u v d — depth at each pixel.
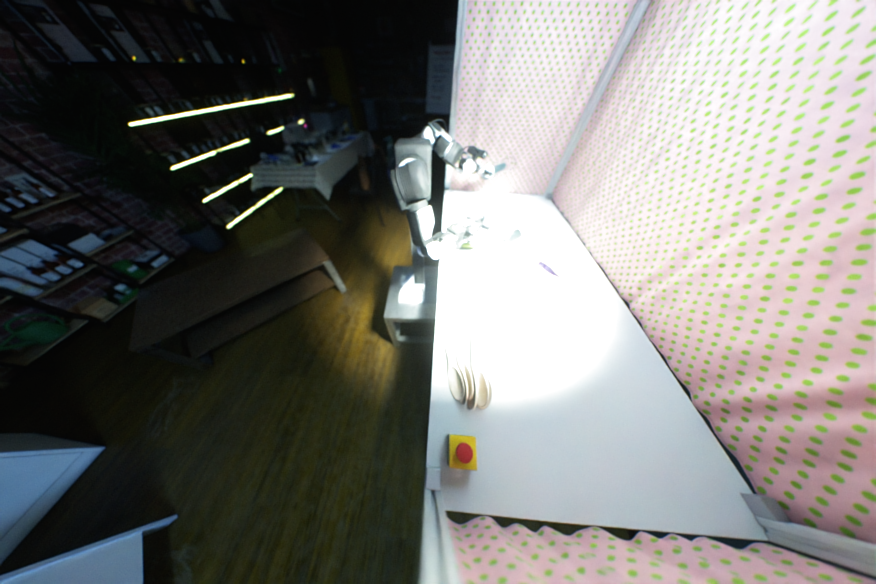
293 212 2.738
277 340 1.462
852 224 0.336
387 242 2.259
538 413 0.533
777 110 0.429
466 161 0.890
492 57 0.913
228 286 1.239
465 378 0.547
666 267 0.645
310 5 3.531
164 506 0.888
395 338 1.293
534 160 1.260
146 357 1.364
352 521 0.872
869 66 0.328
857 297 0.332
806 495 0.363
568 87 0.972
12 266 1.181
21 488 0.797
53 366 1.312
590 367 0.614
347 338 1.479
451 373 0.594
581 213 1.074
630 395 0.559
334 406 1.181
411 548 0.821
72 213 1.420
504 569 0.254
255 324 1.370
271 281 1.268
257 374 1.298
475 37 0.869
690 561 0.303
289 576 0.767
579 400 0.553
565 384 0.582
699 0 0.578
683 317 0.584
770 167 0.437
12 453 0.775
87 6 1.266
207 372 1.301
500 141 1.196
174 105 1.916
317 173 1.877
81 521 0.849
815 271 0.372
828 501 0.341
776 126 0.429
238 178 2.428
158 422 1.108
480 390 0.555
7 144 1.168
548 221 1.192
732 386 0.477
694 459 0.462
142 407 1.157
